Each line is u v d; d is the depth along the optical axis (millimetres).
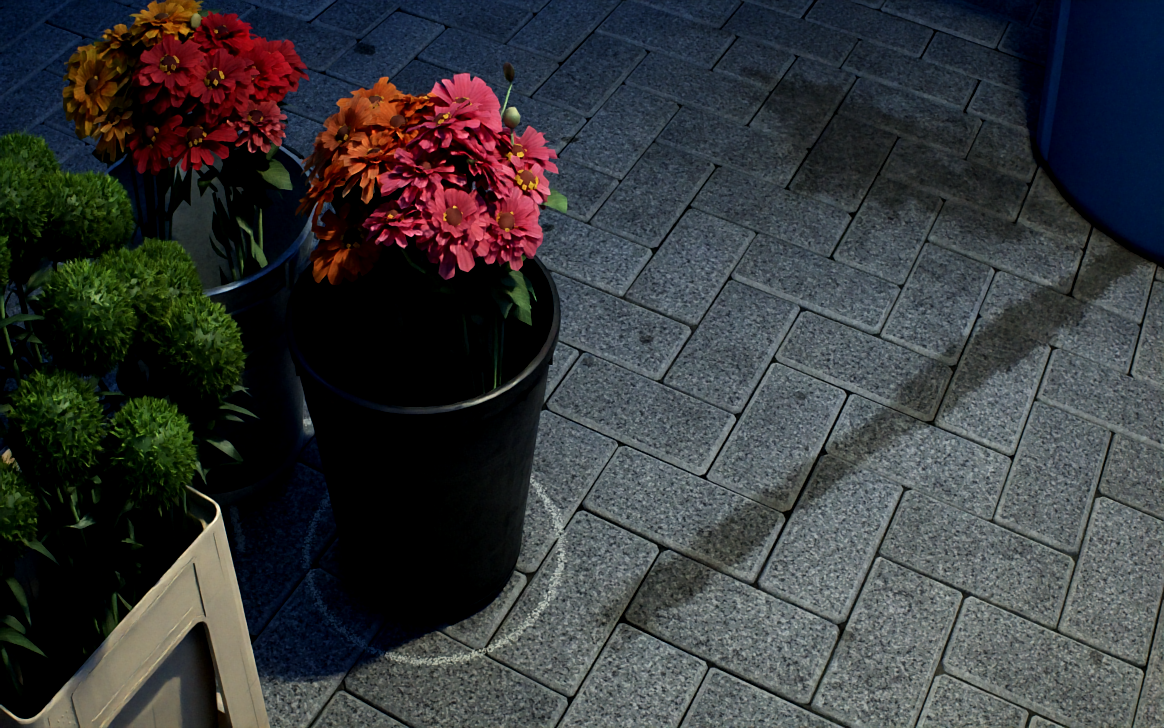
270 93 1505
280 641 1554
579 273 2020
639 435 1796
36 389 1000
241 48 1524
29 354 1242
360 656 1552
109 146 1463
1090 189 2119
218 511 1196
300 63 1545
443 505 1471
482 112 1376
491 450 1451
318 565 1640
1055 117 2183
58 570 1315
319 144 1435
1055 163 2197
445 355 1667
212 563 1195
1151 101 1974
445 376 1678
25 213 1034
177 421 1055
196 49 1478
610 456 1776
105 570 1076
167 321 1108
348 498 1502
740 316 1963
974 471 1767
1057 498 1734
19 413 992
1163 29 1918
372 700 1506
